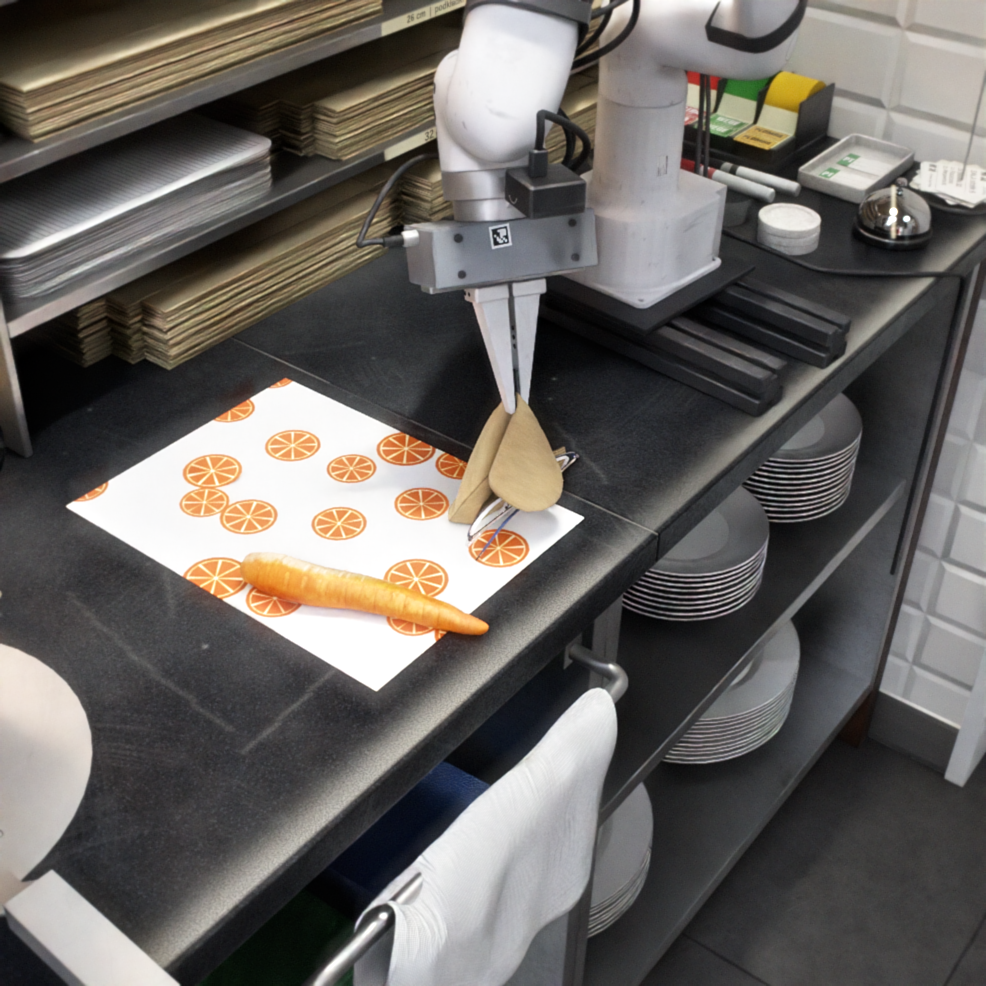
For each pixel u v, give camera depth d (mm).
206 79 1170
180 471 1143
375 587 993
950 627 1992
